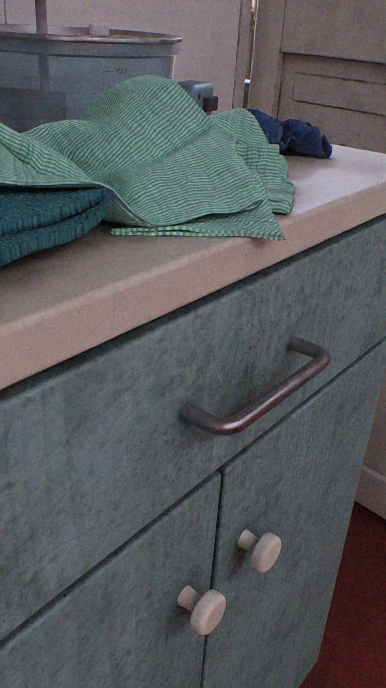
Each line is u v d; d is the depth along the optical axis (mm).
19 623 313
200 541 446
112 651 398
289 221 392
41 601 321
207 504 434
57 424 285
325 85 1066
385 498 1217
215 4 1032
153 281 304
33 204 304
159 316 319
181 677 504
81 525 326
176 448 376
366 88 1015
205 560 463
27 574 305
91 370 291
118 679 418
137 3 905
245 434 444
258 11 1106
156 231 348
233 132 520
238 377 407
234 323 379
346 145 1073
